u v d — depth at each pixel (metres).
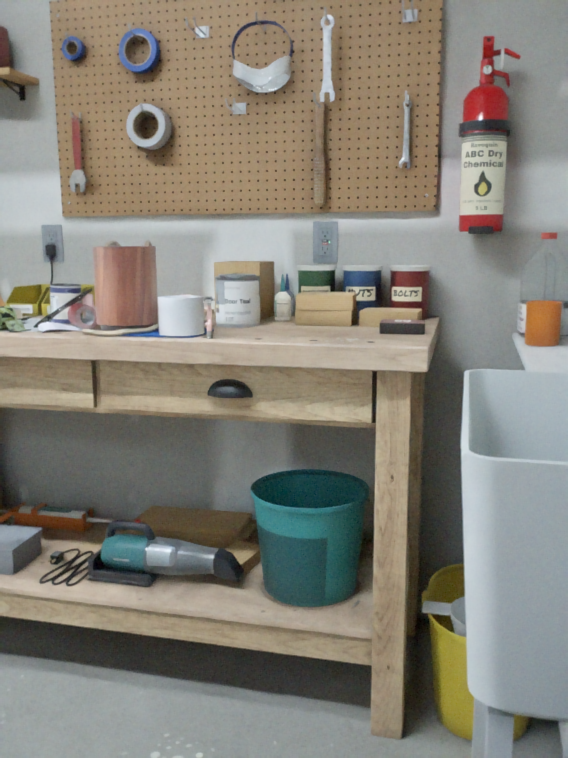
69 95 2.118
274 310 2.038
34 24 2.128
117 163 2.119
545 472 0.794
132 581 1.855
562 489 0.794
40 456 2.391
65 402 1.709
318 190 1.972
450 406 2.033
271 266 1.995
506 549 0.826
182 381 1.626
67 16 2.076
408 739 1.646
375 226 1.994
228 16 1.967
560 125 1.838
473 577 0.858
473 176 1.800
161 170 2.091
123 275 1.588
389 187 1.945
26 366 1.717
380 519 1.560
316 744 1.631
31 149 2.202
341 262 2.035
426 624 2.134
